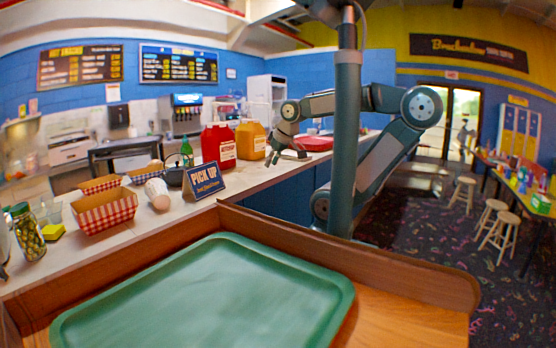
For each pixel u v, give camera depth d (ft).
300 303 0.997
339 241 1.190
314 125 7.768
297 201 4.090
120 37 7.671
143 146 5.875
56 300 0.730
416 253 6.247
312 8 1.182
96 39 6.762
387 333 0.810
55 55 5.393
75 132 6.227
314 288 1.080
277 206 3.563
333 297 1.002
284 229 1.360
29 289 0.586
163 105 9.880
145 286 1.024
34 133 5.522
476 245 6.122
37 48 4.470
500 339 2.537
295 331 0.841
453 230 7.262
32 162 4.889
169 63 10.075
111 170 7.151
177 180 2.638
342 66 1.246
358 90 1.286
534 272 3.860
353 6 1.149
